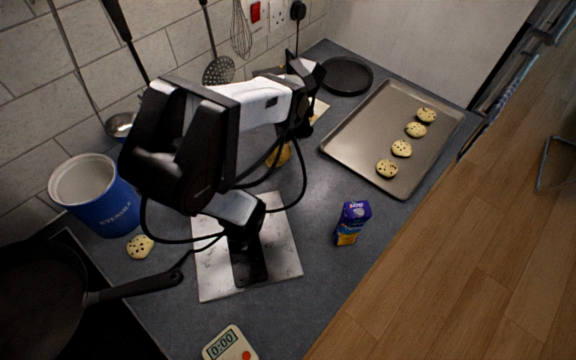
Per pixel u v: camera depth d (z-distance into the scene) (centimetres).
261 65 95.6
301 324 60.0
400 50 96.7
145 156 31.6
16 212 63.4
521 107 226.9
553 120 220.1
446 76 92.0
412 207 74.8
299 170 80.2
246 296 62.6
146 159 31.5
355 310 146.9
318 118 90.7
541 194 177.7
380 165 79.4
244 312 61.0
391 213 73.8
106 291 56.7
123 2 55.7
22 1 45.3
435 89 97.0
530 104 228.9
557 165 197.7
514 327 144.3
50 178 58.3
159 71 69.6
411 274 157.0
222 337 56.6
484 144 206.2
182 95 32.7
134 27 59.7
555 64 256.5
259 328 59.4
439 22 83.8
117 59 60.8
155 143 32.3
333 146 84.7
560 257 163.6
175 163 30.4
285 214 71.7
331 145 84.9
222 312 60.9
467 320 145.5
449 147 85.5
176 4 63.4
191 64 75.2
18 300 60.4
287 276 63.8
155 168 31.1
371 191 77.1
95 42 56.0
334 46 110.7
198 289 63.2
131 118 66.9
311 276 65.1
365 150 84.1
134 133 31.9
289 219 72.3
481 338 141.4
